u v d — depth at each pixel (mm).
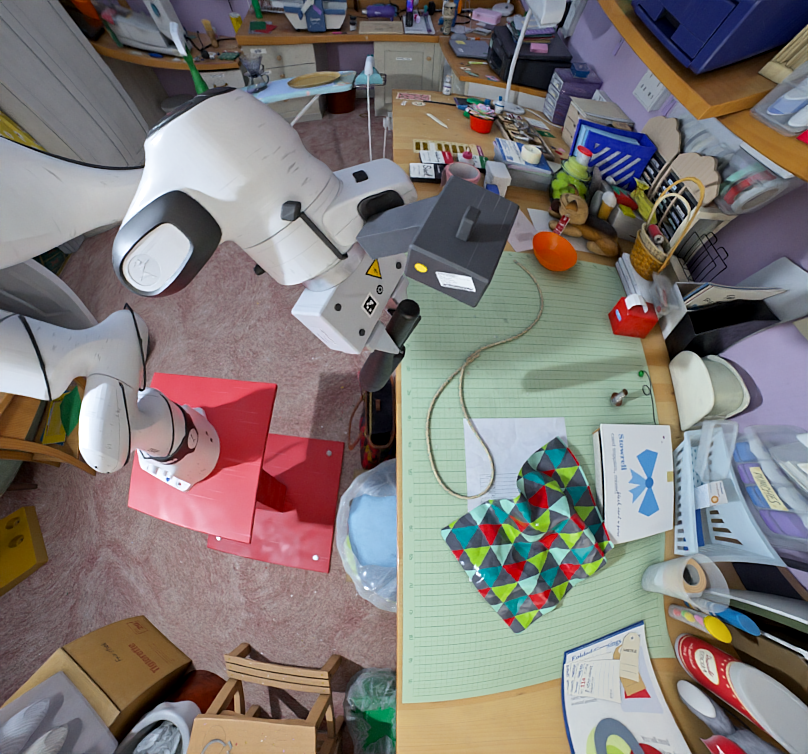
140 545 1310
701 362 639
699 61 551
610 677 523
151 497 744
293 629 1230
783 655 504
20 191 223
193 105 154
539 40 1193
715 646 552
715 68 551
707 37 550
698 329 750
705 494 565
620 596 601
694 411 674
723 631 493
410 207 229
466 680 556
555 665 552
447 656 581
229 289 1788
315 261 266
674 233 747
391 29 1654
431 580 640
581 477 695
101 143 1676
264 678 935
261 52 1706
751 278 636
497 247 203
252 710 1006
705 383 622
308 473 1450
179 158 174
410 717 522
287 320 1715
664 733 498
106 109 1717
